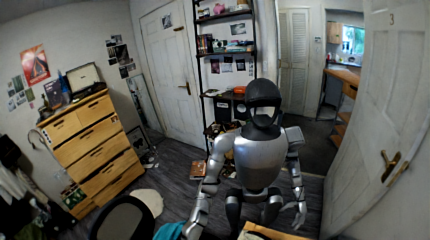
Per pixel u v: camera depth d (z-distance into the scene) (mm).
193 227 364
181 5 1224
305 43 1974
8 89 509
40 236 379
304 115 2504
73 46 1120
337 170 957
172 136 2416
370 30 502
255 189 614
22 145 676
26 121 735
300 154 1712
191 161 1925
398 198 234
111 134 1319
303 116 2527
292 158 602
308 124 2271
